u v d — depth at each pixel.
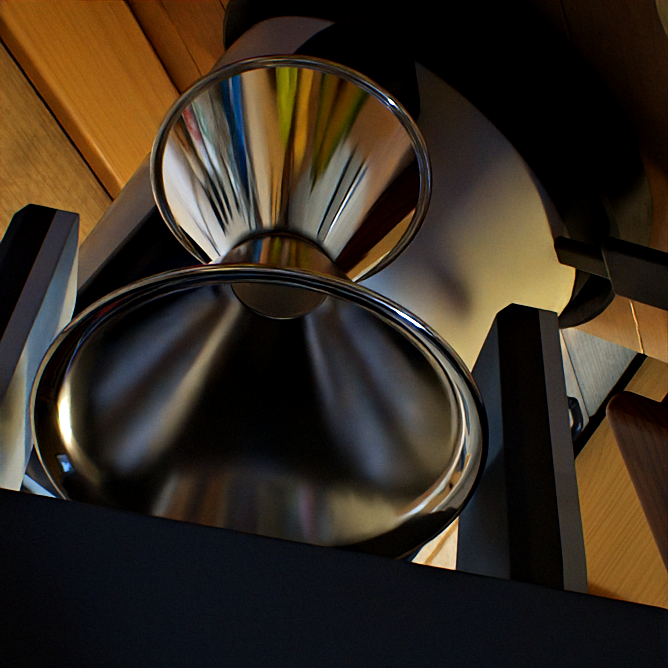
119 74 0.544
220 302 0.191
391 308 0.146
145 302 0.149
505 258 0.379
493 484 0.160
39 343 0.161
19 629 0.111
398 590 0.122
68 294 0.178
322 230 0.189
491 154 0.371
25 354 0.152
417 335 0.150
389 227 0.204
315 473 0.188
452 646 0.119
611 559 1.012
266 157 0.190
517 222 0.378
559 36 0.372
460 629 0.121
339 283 0.144
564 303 0.423
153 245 0.282
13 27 0.496
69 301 0.181
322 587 0.121
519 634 0.122
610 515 1.036
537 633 0.123
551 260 0.394
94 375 0.166
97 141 0.548
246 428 0.191
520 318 0.177
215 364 0.191
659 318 0.467
